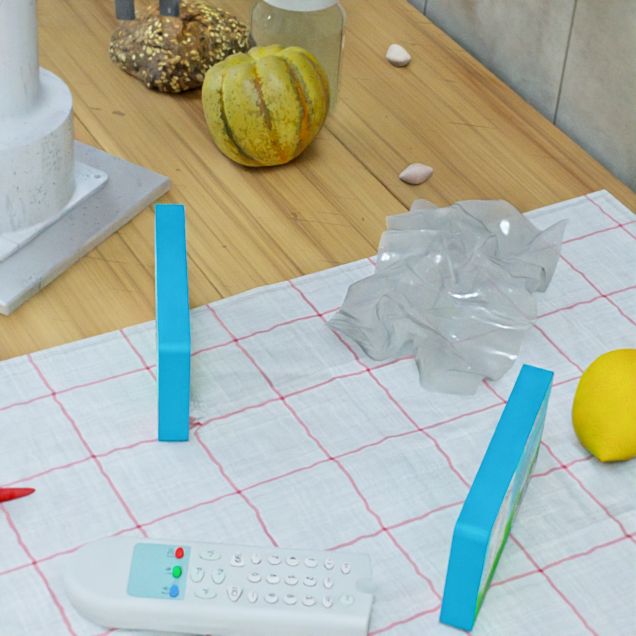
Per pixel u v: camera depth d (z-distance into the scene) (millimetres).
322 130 1316
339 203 1238
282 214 1222
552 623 927
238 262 1172
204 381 1066
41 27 1412
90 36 1406
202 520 965
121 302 1127
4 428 1019
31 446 1008
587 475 1025
